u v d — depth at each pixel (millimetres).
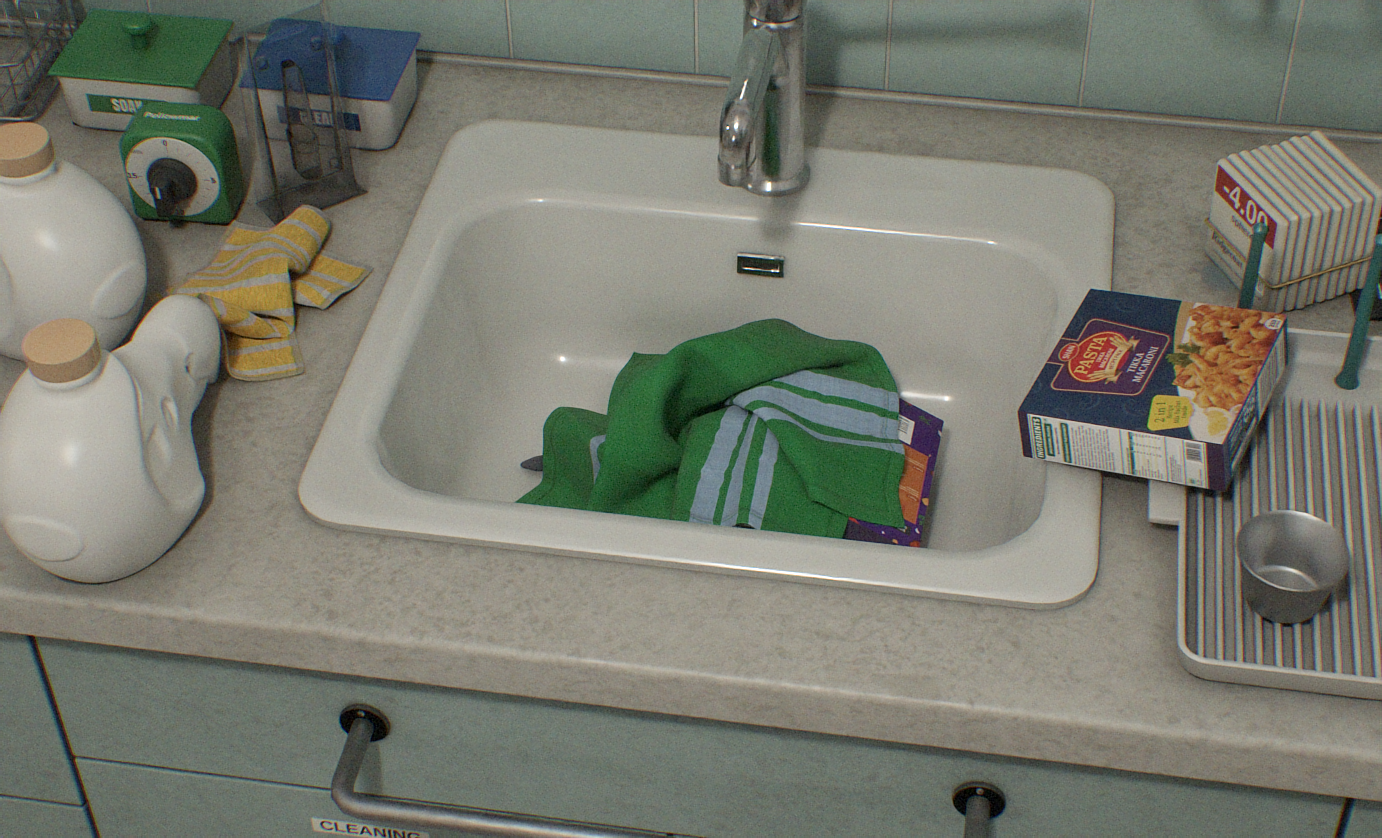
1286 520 1250
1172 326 1362
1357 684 1198
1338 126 1606
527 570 1292
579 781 1350
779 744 1294
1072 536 1296
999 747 1229
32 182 1358
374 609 1270
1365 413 1381
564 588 1281
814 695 1225
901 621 1259
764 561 1283
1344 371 1394
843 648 1244
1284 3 1546
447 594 1278
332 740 1363
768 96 1495
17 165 1346
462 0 1658
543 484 1522
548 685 1258
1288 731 1197
